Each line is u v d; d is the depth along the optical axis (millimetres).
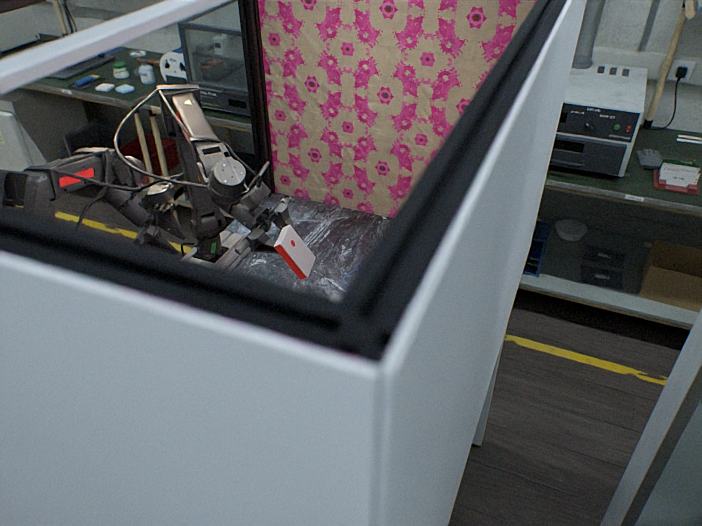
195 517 444
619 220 2952
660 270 2436
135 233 3283
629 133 2114
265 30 1617
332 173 1796
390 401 290
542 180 1378
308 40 1584
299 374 295
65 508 545
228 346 306
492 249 606
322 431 315
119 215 3434
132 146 3453
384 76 1556
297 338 294
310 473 344
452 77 1487
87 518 537
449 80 1494
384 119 1626
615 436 2202
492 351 1079
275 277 1567
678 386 1020
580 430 2223
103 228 3323
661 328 2667
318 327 314
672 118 2548
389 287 340
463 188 414
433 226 375
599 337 2620
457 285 418
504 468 2093
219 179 1130
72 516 550
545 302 2809
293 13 1558
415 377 341
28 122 3465
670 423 1011
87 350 366
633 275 2665
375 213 1817
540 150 1002
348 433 307
